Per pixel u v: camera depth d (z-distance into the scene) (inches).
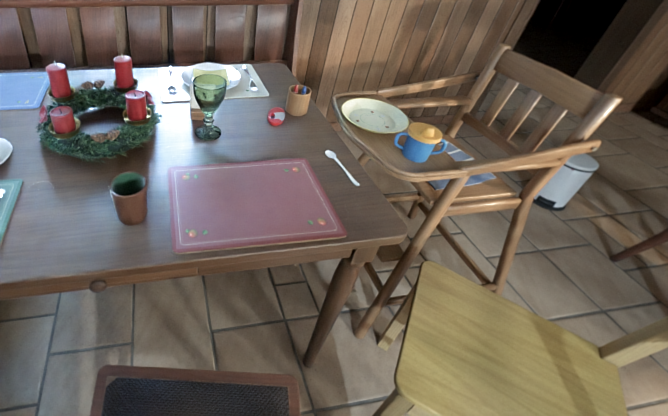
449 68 86.24
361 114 43.66
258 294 55.39
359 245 28.82
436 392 29.55
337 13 73.55
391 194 74.34
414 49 81.55
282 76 51.99
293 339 50.13
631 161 86.03
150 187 32.63
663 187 78.77
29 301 53.33
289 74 52.61
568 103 38.36
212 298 54.62
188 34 68.90
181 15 66.98
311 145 38.62
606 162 85.40
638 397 45.70
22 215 29.50
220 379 30.23
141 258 26.56
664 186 79.14
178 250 26.99
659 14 86.14
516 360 31.76
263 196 31.87
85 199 31.17
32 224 28.79
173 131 39.91
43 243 27.35
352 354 48.79
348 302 54.81
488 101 108.02
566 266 61.34
